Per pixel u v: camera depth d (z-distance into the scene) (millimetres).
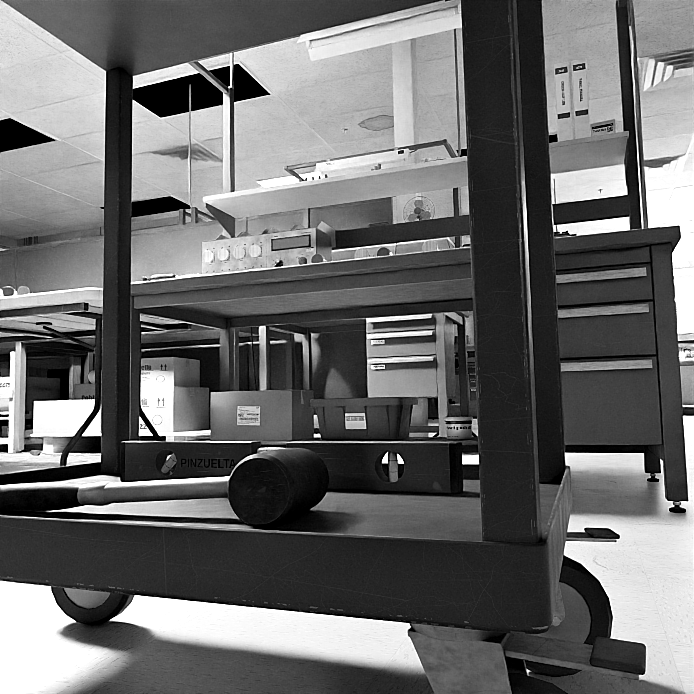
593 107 6001
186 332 4465
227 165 2973
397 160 4139
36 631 848
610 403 1694
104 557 426
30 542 449
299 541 378
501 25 363
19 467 3387
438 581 347
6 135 6305
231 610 921
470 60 368
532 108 751
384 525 490
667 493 1627
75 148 6678
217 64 5101
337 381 4647
